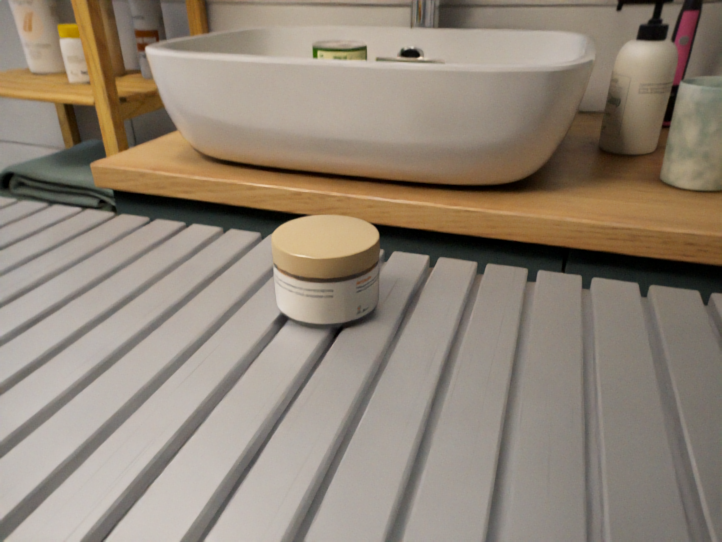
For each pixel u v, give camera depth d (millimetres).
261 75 589
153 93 966
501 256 591
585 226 536
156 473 314
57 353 407
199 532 279
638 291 468
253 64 585
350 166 620
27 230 585
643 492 289
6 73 1093
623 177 641
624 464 305
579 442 319
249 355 398
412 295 476
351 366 380
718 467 304
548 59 787
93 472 302
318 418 336
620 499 285
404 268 507
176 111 662
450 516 276
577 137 795
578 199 581
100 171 699
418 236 612
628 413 340
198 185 660
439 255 614
